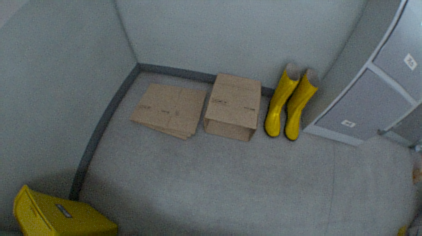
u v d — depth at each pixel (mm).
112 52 817
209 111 803
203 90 1108
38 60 318
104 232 490
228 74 1015
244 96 854
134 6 669
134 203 716
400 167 717
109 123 963
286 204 729
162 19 740
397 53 243
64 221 300
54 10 286
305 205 715
